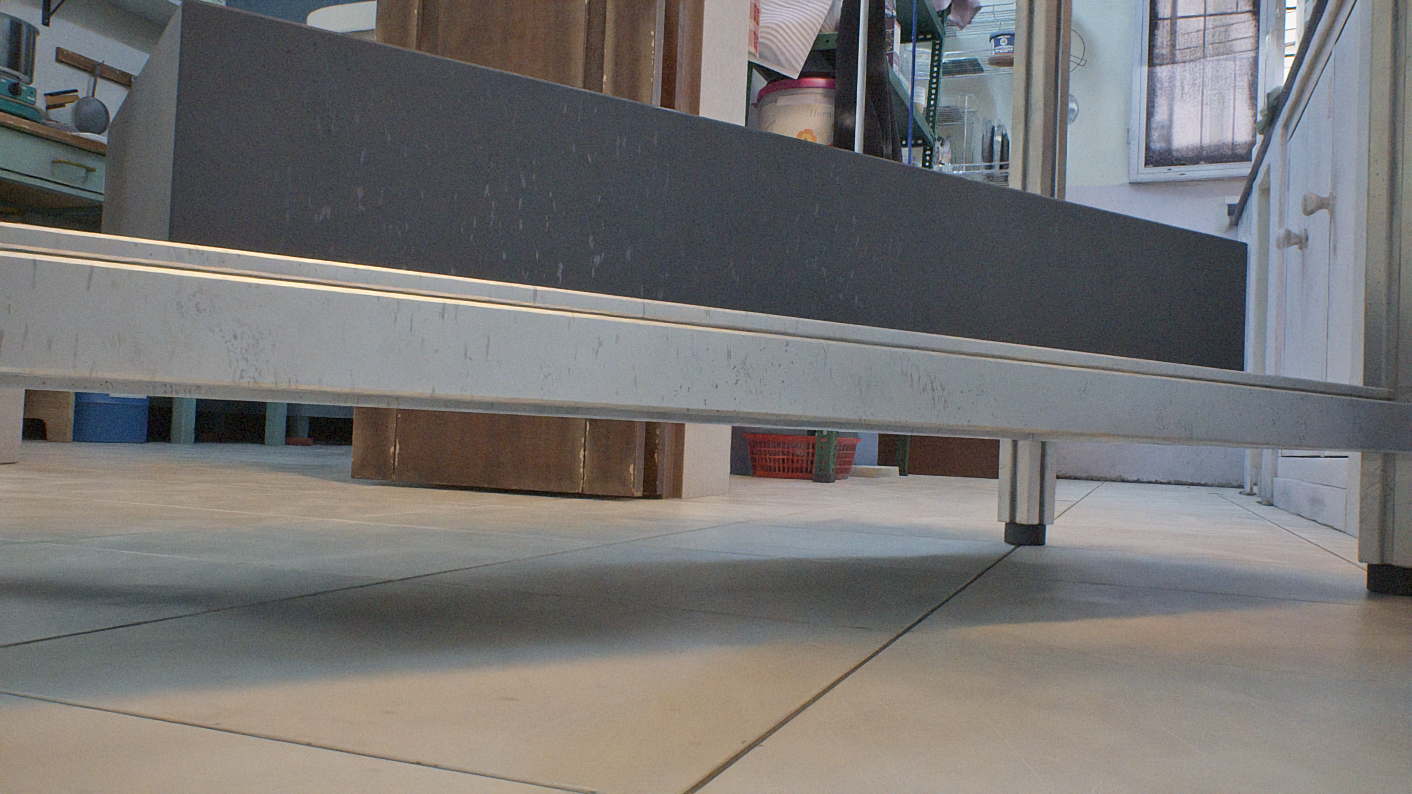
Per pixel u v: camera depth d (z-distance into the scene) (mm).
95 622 497
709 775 318
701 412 478
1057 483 3338
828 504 1685
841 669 467
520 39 1606
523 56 1603
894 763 332
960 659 500
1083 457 3853
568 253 520
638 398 459
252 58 444
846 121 2513
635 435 1514
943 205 653
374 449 1652
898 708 402
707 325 502
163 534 867
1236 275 816
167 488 1388
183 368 365
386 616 545
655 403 463
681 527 1145
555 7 1589
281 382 382
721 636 532
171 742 321
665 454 1633
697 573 771
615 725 362
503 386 426
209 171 435
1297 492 2000
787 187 590
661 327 465
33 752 306
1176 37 3781
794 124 2668
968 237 664
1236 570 959
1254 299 2978
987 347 597
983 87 4029
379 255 471
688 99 1674
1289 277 2270
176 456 2415
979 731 374
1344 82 1696
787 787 305
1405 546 818
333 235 461
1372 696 459
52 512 1005
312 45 456
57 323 346
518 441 1573
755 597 667
